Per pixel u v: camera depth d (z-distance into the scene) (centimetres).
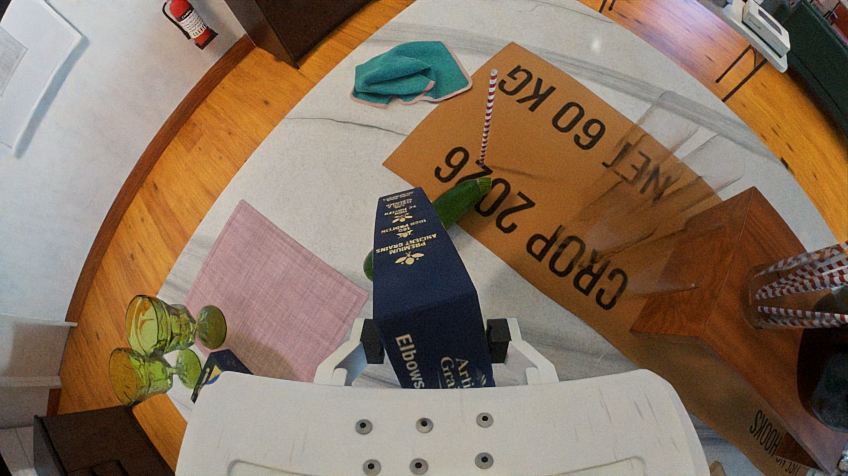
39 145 78.4
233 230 45.1
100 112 112.9
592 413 10.1
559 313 41.0
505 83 49.0
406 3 193.0
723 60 178.6
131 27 100.3
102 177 136.6
